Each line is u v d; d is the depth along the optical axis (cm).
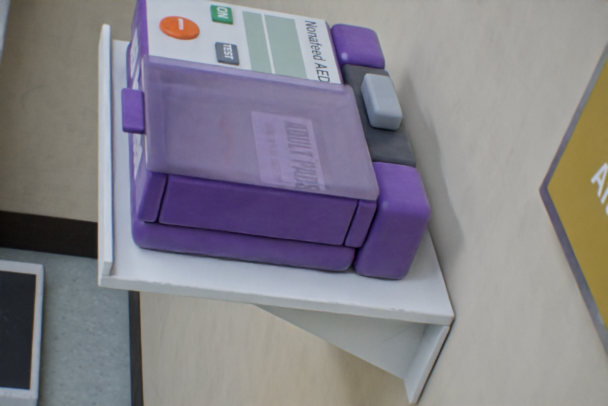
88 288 286.1
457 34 115.7
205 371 199.4
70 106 269.6
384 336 111.2
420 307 106.5
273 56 116.4
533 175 96.7
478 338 102.3
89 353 271.0
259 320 171.0
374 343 111.6
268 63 115.3
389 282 108.1
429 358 109.4
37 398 251.1
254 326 173.2
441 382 108.3
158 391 236.3
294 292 104.2
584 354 85.5
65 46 261.0
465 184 109.2
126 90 105.2
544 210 94.1
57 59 262.6
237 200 101.1
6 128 271.1
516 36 103.1
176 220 101.6
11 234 287.4
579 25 92.7
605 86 84.4
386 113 111.2
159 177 99.1
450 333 107.9
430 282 109.4
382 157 109.0
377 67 120.9
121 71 122.8
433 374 110.3
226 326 189.5
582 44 91.8
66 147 275.6
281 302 103.8
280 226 103.1
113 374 268.1
